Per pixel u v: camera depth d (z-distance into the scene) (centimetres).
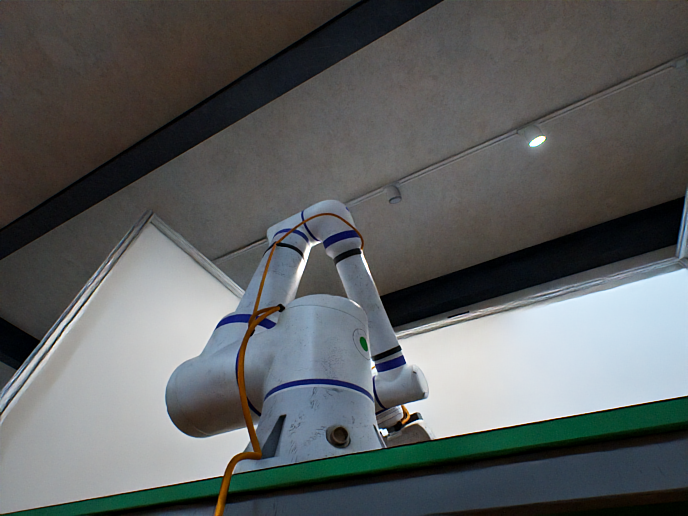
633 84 173.1
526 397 146.7
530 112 185.0
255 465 37.5
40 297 292.1
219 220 236.2
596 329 152.8
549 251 235.1
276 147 202.7
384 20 143.0
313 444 37.5
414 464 29.2
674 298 147.1
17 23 169.3
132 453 99.2
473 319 184.4
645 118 184.5
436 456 28.8
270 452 39.7
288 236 100.4
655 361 134.8
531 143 181.4
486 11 158.8
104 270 109.4
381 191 216.3
